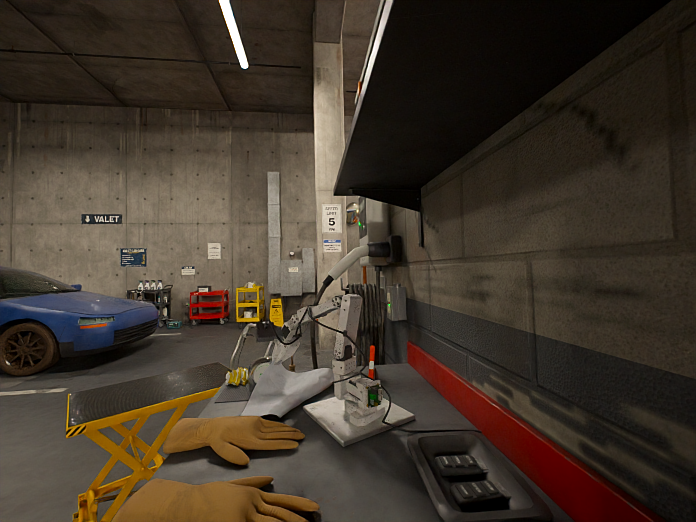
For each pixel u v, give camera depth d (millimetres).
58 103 7233
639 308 320
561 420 423
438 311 825
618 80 337
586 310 381
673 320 290
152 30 5132
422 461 467
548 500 422
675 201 286
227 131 7726
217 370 1785
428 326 897
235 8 4740
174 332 6285
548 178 438
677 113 284
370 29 5215
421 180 848
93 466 1932
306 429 626
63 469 1909
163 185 7485
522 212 492
